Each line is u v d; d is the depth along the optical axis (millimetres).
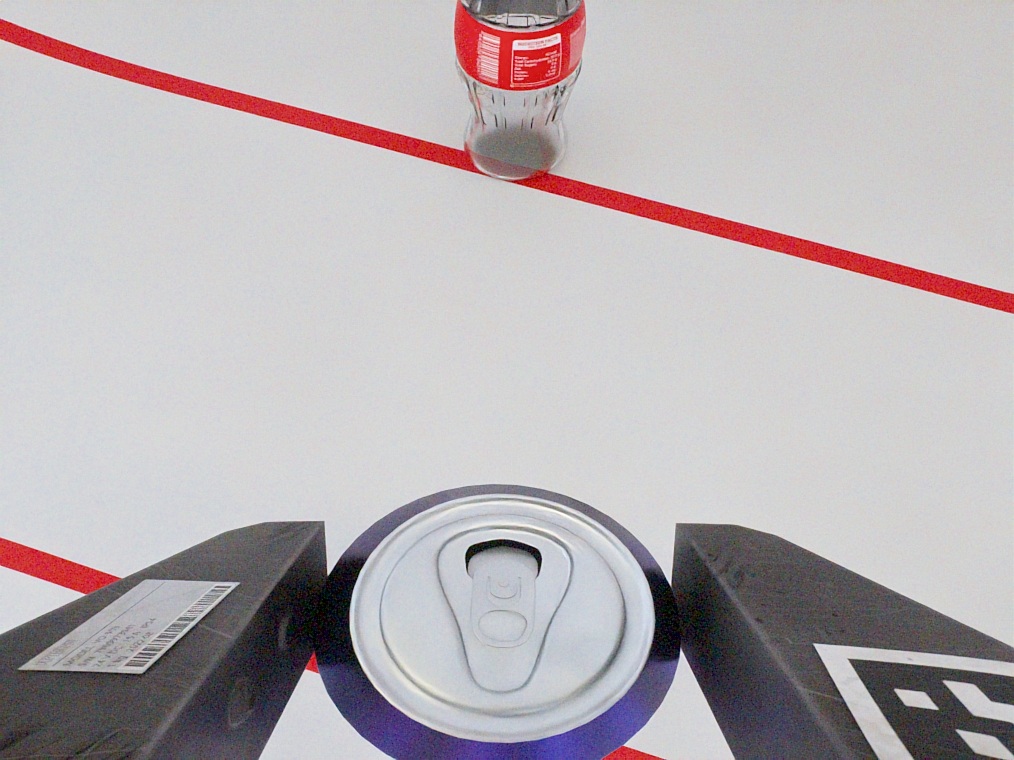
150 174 359
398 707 94
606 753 103
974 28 383
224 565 101
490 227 350
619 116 369
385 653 99
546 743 96
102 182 358
